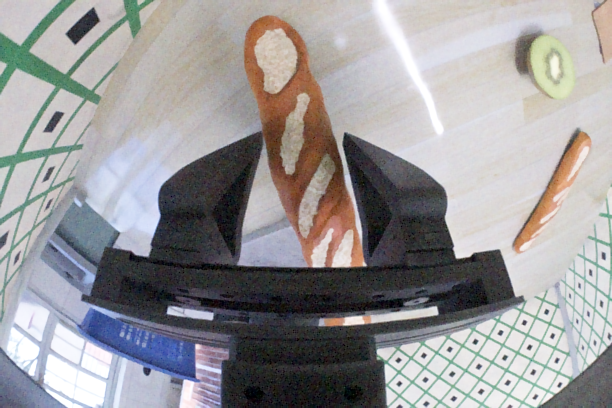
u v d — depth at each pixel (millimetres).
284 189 133
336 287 64
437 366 647
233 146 110
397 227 78
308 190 131
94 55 100
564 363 311
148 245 385
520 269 392
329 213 136
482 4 105
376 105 187
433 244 71
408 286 64
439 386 586
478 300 64
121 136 214
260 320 363
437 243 72
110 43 108
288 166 128
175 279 61
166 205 72
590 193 215
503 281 63
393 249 81
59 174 186
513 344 514
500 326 593
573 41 85
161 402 825
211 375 1979
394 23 135
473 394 486
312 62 165
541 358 398
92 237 616
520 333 520
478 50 135
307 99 119
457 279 65
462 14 117
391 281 65
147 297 72
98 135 210
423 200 75
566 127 157
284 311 81
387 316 555
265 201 277
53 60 57
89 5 51
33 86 53
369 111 192
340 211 135
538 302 536
